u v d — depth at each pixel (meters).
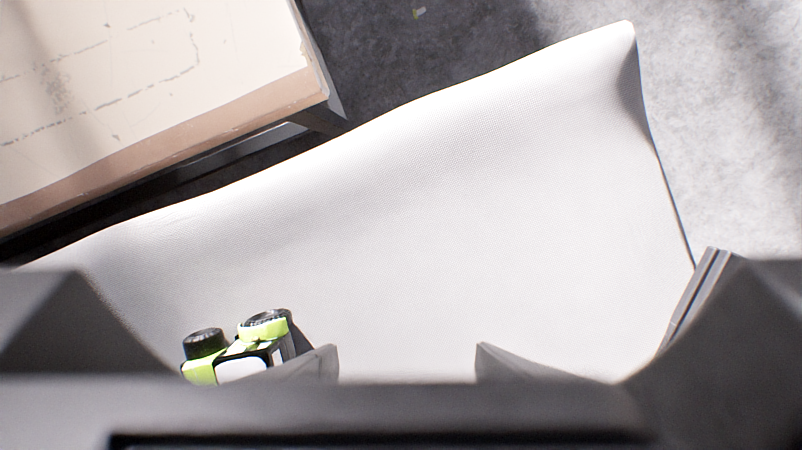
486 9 1.113
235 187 0.406
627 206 0.377
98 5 0.424
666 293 0.383
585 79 0.367
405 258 0.401
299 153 1.191
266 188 0.399
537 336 0.398
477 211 0.391
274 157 1.198
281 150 1.194
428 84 1.143
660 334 0.383
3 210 0.453
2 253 0.806
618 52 0.368
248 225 0.404
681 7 1.073
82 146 0.439
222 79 0.420
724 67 1.078
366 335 0.412
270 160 1.199
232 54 0.417
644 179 0.384
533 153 0.378
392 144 0.386
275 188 0.398
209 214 0.407
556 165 0.377
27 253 1.290
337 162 0.391
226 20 0.414
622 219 0.377
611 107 0.374
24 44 0.434
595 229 0.379
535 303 0.395
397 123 0.386
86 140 0.438
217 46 0.418
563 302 0.391
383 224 0.399
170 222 0.414
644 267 0.379
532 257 0.390
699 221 1.119
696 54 1.081
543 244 0.388
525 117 0.373
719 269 0.351
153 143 0.432
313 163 0.394
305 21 0.934
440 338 0.406
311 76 0.412
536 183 0.382
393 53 1.143
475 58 1.127
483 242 0.393
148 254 0.416
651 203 0.384
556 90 0.367
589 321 0.390
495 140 0.379
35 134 0.442
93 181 0.442
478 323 0.401
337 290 0.410
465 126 0.379
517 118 0.373
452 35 1.126
